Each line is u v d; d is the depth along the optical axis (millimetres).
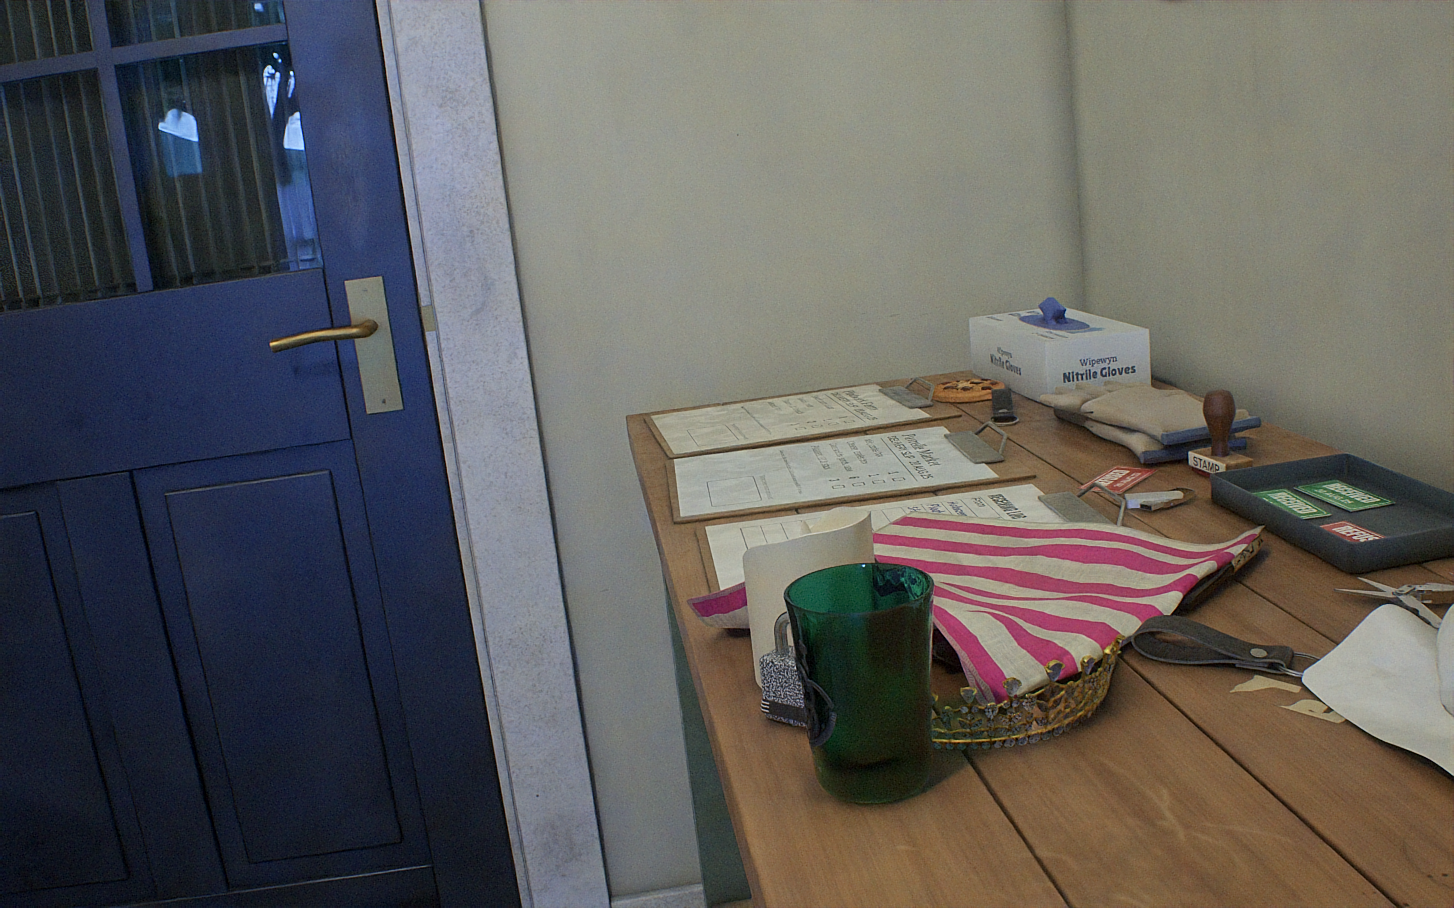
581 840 1796
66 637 1674
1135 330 1393
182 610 1689
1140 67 1457
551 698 1745
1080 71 1629
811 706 615
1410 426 1050
